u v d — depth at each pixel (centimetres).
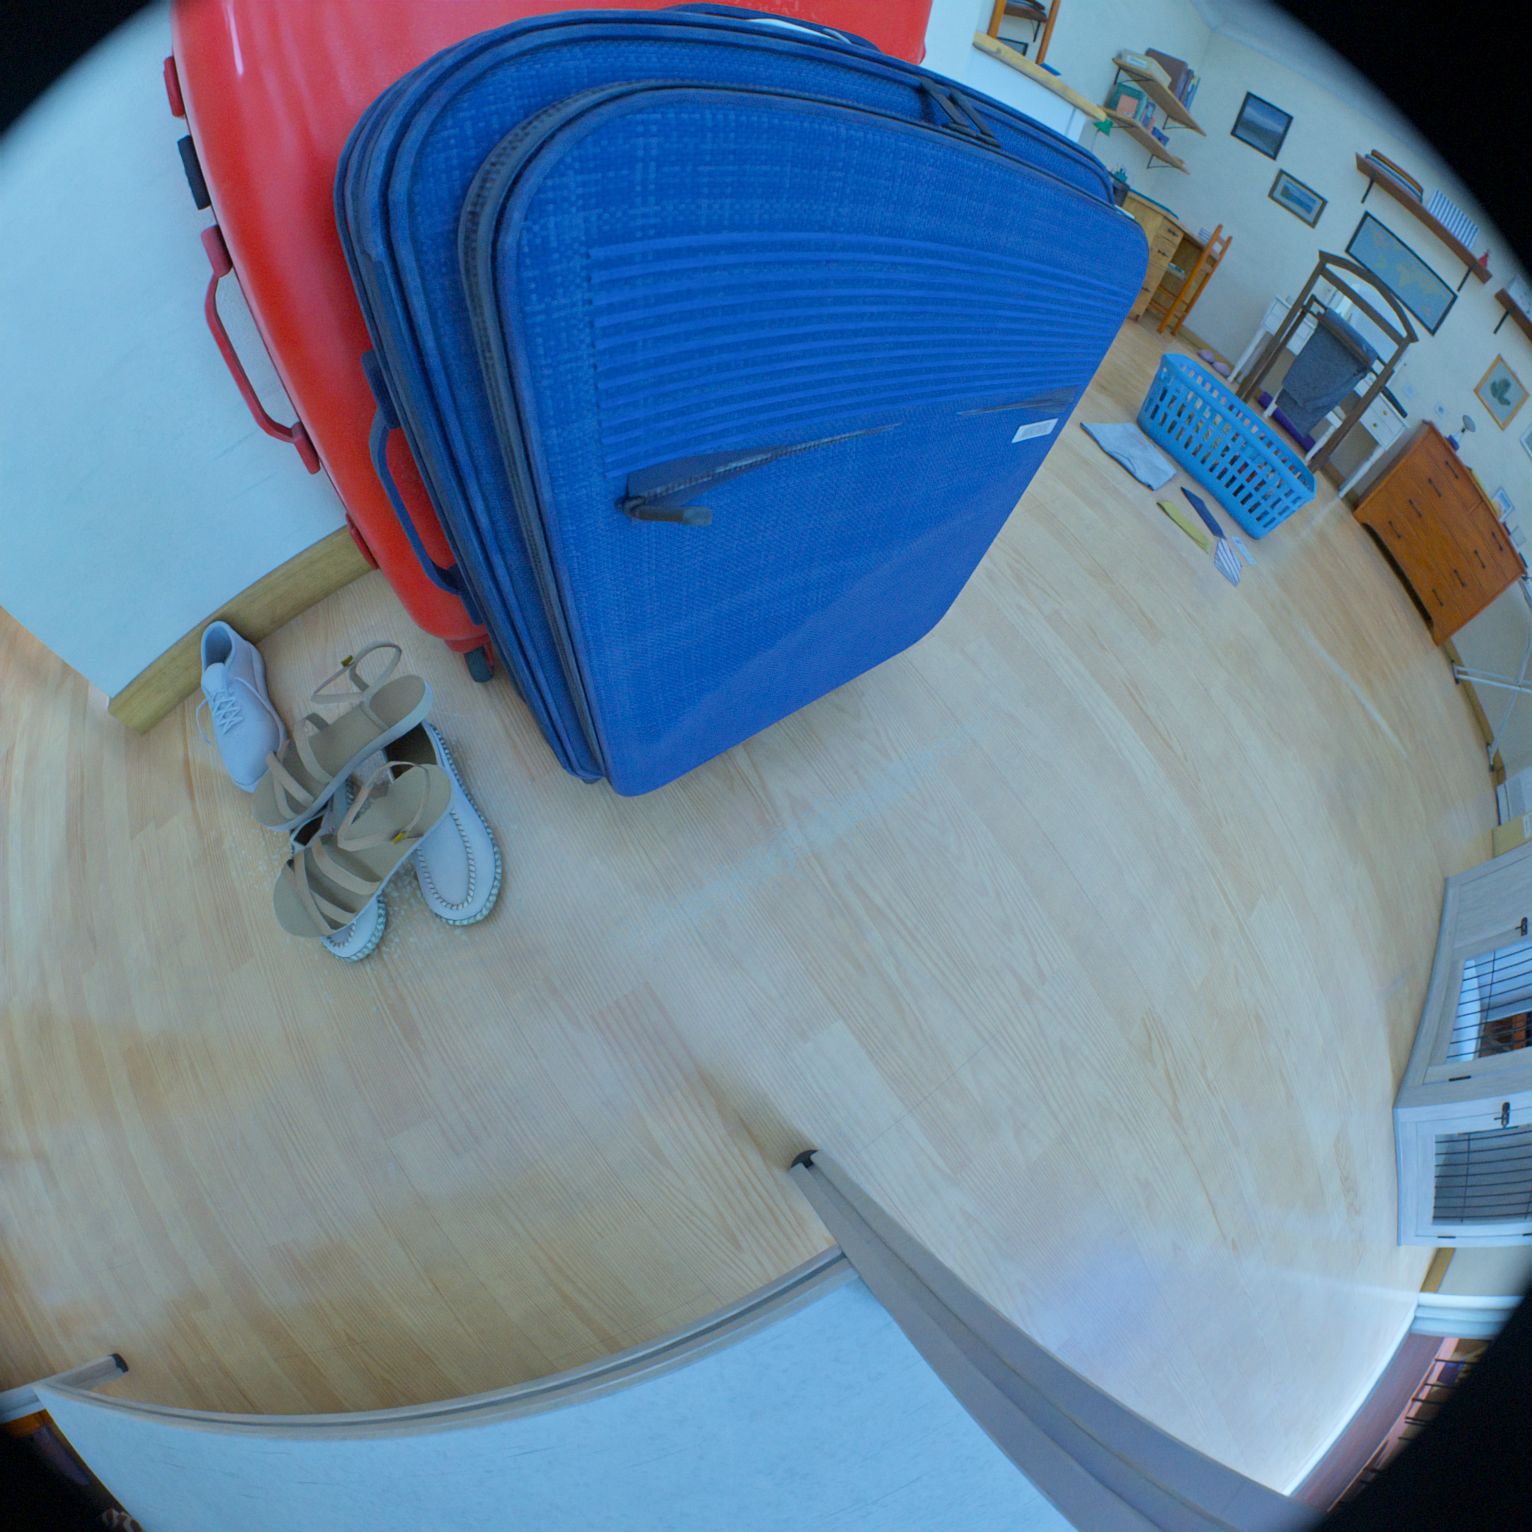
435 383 13.0
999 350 18.0
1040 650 66.5
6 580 22.8
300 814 43.6
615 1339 34.4
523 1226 38.7
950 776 58.3
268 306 15.6
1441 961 47.1
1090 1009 49.1
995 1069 46.7
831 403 17.3
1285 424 168.1
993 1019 48.6
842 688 61.5
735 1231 40.0
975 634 66.3
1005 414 23.5
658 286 10.5
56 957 39.1
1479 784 82.0
